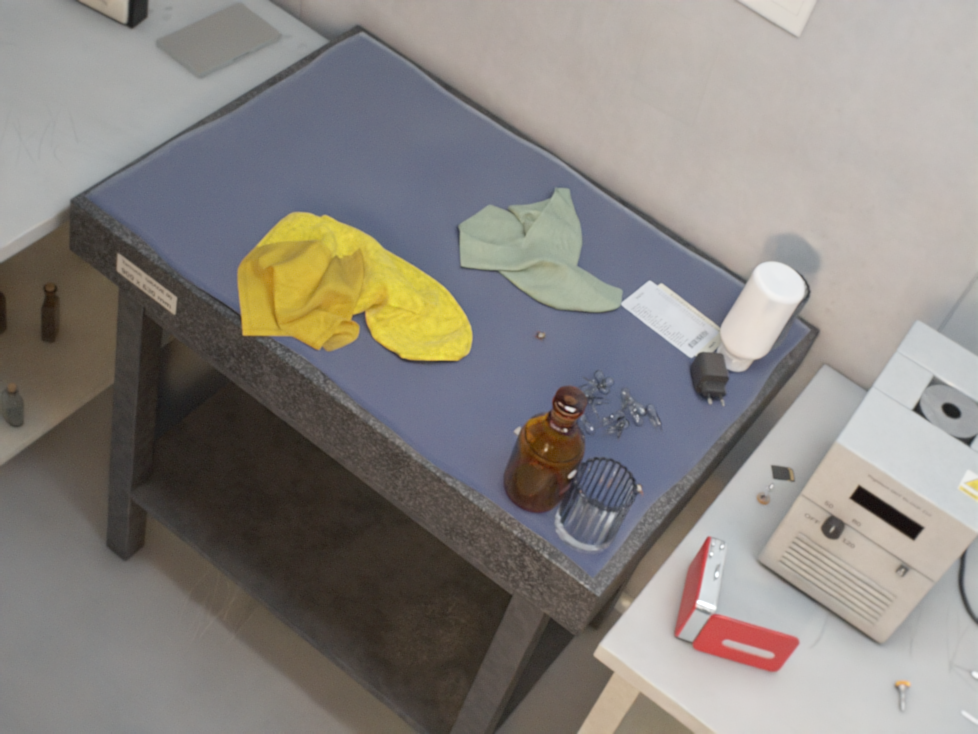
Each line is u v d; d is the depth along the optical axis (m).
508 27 2.177
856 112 1.903
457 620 2.405
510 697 2.334
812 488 1.746
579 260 2.106
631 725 2.407
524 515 1.785
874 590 1.780
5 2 2.273
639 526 1.816
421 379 1.891
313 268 1.918
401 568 2.447
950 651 1.860
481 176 2.178
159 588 2.569
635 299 2.078
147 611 2.535
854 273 2.042
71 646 2.461
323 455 2.563
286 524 2.453
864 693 1.788
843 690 1.784
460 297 2.004
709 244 2.171
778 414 2.273
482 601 2.440
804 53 1.901
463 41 2.245
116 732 2.380
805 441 2.043
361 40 2.327
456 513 1.817
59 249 2.805
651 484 1.862
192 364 2.912
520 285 2.035
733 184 2.085
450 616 2.407
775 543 1.836
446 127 2.231
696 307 2.097
